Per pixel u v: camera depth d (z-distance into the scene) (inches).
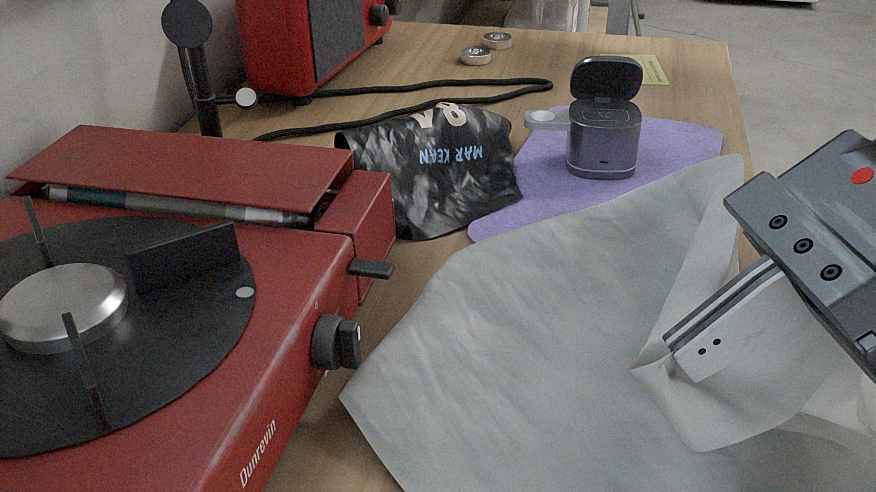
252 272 19.00
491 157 28.88
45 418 14.92
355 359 18.54
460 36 42.09
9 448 14.28
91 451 14.32
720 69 37.62
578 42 41.05
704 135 31.31
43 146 25.68
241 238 20.28
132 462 14.10
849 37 141.20
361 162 24.70
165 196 21.31
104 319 16.83
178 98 33.37
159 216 21.26
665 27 146.80
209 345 16.63
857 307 11.55
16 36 23.94
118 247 19.89
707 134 31.38
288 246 19.93
